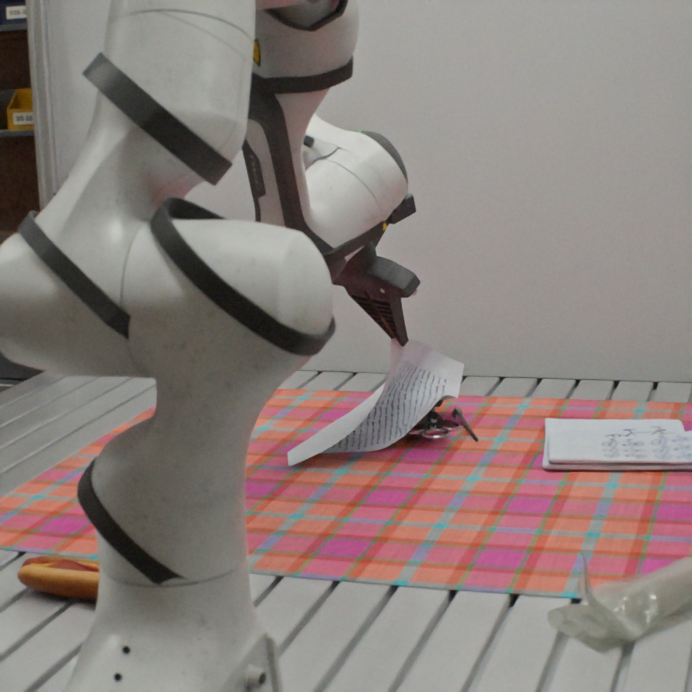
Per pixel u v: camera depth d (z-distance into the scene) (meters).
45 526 1.501
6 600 1.298
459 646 1.163
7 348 0.961
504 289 2.055
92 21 2.165
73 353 0.940
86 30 2.171
